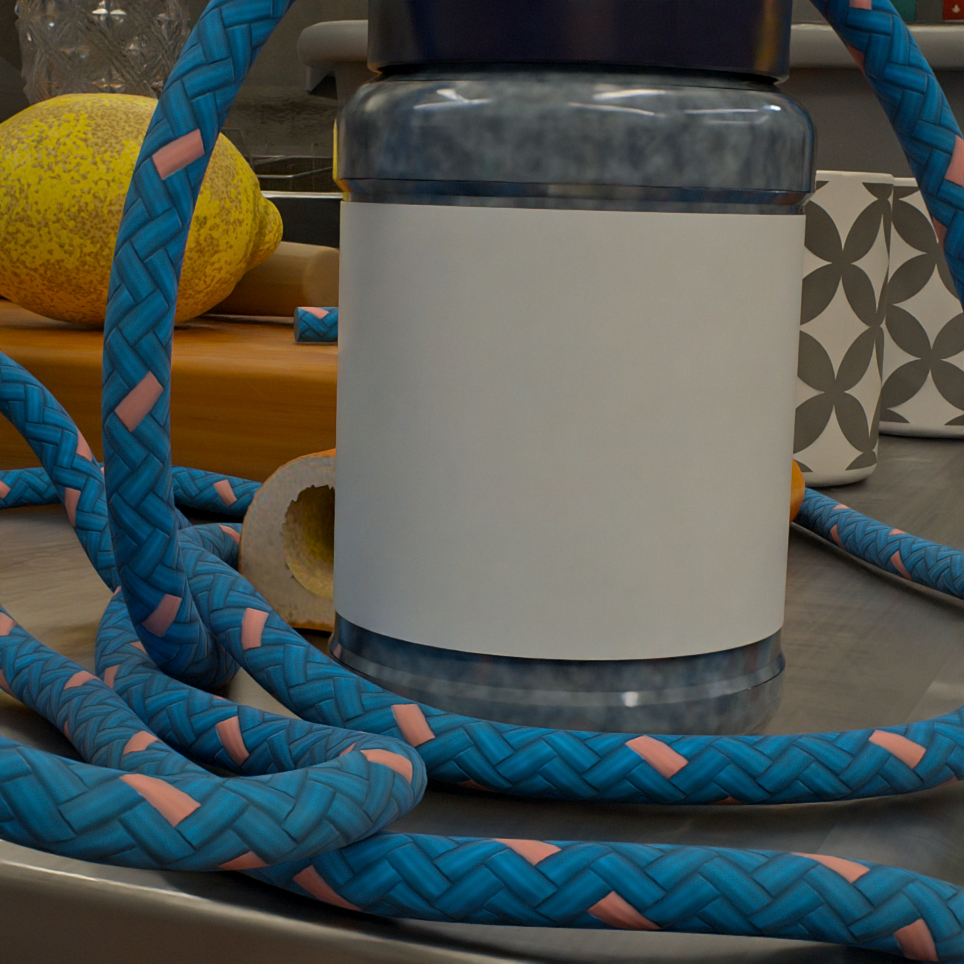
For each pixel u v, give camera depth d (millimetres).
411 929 234
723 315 287
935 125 330
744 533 297
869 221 581
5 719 319
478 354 284
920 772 286
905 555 445
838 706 342
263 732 282
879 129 975
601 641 288
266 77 3980
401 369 292
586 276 279
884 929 229
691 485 289
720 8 283
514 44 280
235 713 288
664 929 227
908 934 230
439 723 285
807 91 977
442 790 289
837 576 458
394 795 232
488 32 281
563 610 287
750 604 300
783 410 303
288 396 503
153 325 281
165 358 284
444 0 284
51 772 204
